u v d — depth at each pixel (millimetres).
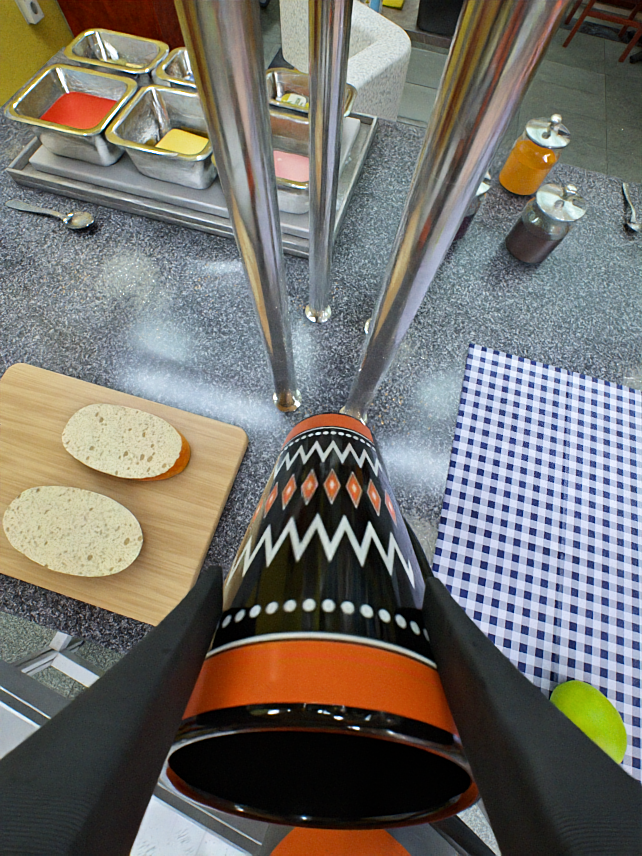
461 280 550
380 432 458
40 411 425
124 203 548
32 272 518
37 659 895
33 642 1081
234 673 68
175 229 558
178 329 496
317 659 67
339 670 65
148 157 508
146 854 292
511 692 55
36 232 544
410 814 90
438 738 61
